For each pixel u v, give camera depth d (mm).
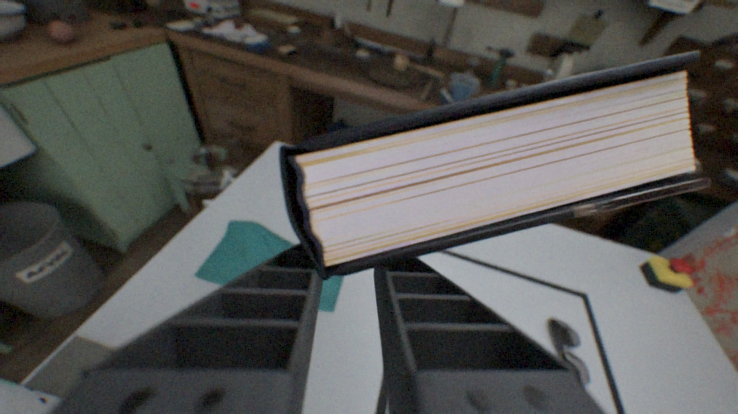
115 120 1101
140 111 1186
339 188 92
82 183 1058
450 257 703
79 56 924
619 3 1231
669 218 1002
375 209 94
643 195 104
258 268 90
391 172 94
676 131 109
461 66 1517
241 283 84
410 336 71
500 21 1385
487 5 1344
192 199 1238
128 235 1312
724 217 702
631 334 633
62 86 914
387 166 93
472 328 72
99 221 1189
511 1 1310
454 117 99
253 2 1589
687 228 928
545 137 101
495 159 99
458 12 1407
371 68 1267
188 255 588
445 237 98
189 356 67
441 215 97
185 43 1200
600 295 697
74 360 426
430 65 1445
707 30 1213
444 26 1461
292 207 91
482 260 713
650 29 1251
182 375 51
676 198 1014
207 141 1362
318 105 1743
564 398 54
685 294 748
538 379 58
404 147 93
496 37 1432
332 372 480
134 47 1077
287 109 1302
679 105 108
